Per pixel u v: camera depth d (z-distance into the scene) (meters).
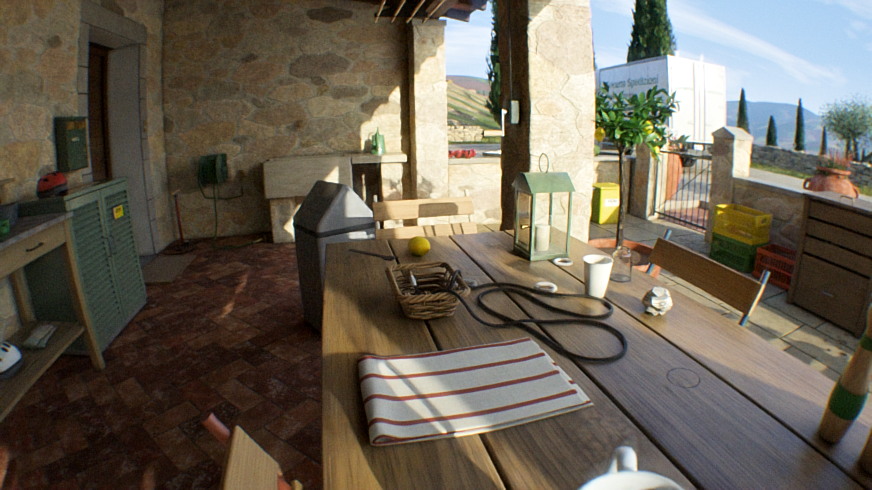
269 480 0.406
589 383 0.615
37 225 1.331
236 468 0.366
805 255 2.101
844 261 1.734
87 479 1.030
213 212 4.495
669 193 5.796
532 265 1.181
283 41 4.221
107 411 1.465
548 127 1.792
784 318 2.059
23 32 1.515
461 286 0.878
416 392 0.616
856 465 0.261
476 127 23.888
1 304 1.435
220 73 4.158
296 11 4.172
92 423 1.355
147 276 3.201
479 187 4.760
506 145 2.061
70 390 1.541
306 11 4.194
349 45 4.374
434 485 0.434
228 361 2.034
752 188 3.157
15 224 1.373
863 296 1.548
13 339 1.418
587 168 1.881
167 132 4.177
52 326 1.582
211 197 4.425
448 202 1.813
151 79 3.722
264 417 1.610
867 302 1.502
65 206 1.702
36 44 1.685
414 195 4.714
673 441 0.449
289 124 4.454
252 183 4.519
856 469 0.255
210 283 3.138
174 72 4.034
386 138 4.697
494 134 1.883
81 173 2.458
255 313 2.629
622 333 0.762
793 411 0.423
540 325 0.828
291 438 1.493
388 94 4.585
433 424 0.537
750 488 0.323
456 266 1.195
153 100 3.825
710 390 0.537
